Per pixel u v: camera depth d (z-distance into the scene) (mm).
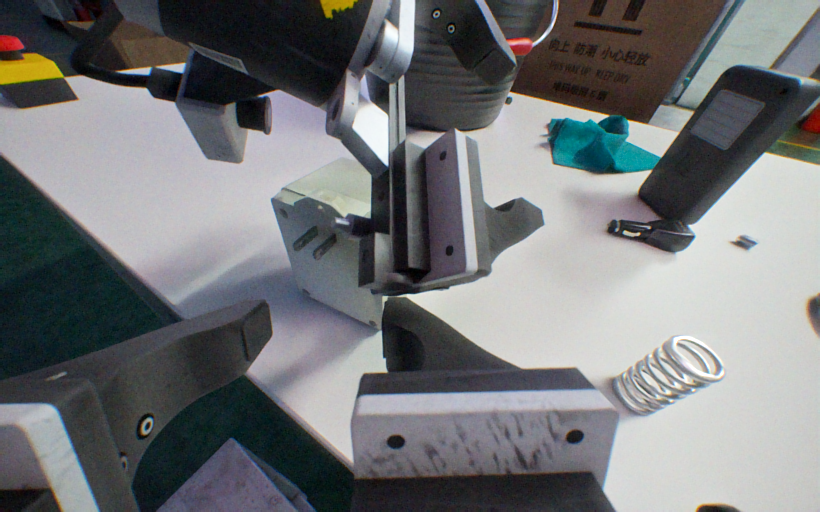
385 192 86
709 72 3552
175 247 248
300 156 385
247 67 82
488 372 53
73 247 1222
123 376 71
